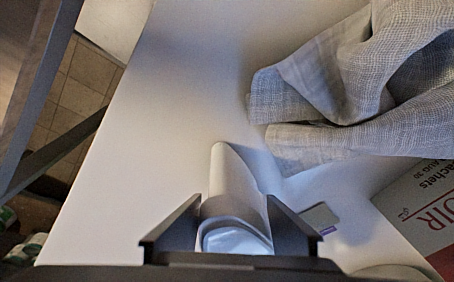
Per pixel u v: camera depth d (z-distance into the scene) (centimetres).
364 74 10.2
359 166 19.0
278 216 9.4
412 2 8.8
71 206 21.0
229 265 5.1
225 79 14.6
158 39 13.2
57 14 15.4
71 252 25.2
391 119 11.5
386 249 26.0
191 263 5.2
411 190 18.5
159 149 17.6
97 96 106.7
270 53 13.7
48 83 19.8
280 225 9.0
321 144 13.3
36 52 15.6
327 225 23.0
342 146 12.9
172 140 17.2
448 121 11.2
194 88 14.9
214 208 10.3
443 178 17.0
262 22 12.8
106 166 18.5
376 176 19.7
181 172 19.0
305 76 11.9
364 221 23.2
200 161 18.4
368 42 9.5
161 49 13.5
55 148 37.4
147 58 13.7
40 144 121.3
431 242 16.2
